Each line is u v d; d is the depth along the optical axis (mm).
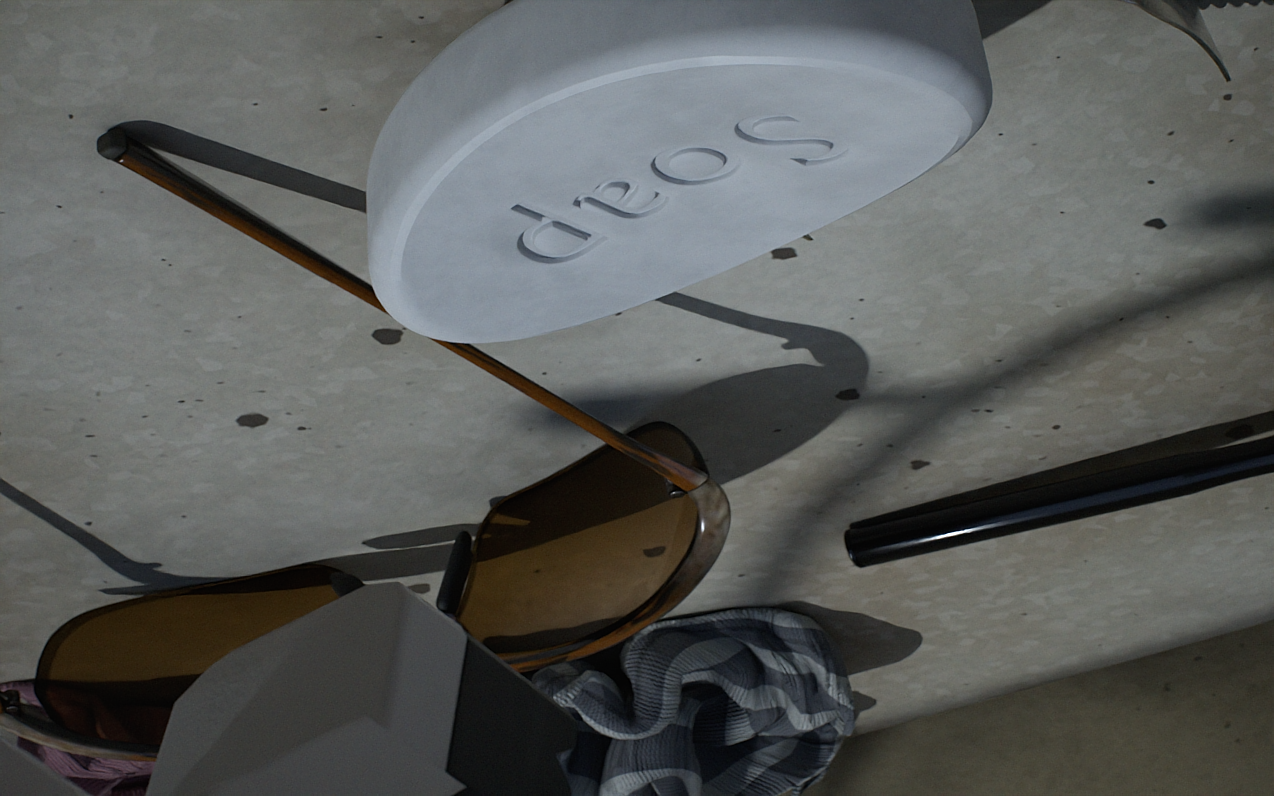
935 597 590
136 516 524
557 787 163
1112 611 606
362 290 443
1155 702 635
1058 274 488
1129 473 538
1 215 439
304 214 448
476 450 517
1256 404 536
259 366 485
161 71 413
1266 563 595
